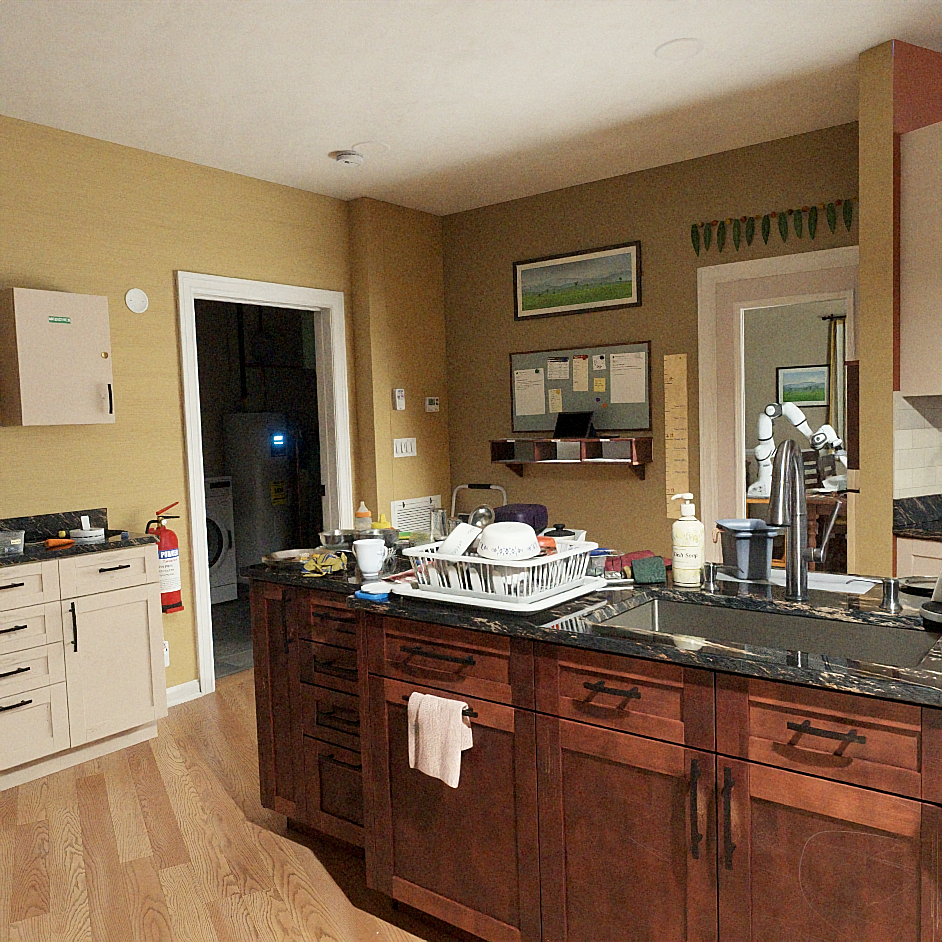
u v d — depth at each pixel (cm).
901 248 309.8
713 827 162.8
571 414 487.1
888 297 311.2
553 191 493.9
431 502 541.9
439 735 198.3
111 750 354.9
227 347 730.8
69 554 327.9
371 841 224.1
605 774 178.0
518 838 192.9
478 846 201.7
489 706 195.4
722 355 439.3
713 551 448.2
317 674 253.5
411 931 224.3
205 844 274.6
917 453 319.5
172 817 294.4
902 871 142.7
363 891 244.2
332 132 382.4
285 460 703.2
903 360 311.8
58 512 369.2
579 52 306.3
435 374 545.5
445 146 407.4
